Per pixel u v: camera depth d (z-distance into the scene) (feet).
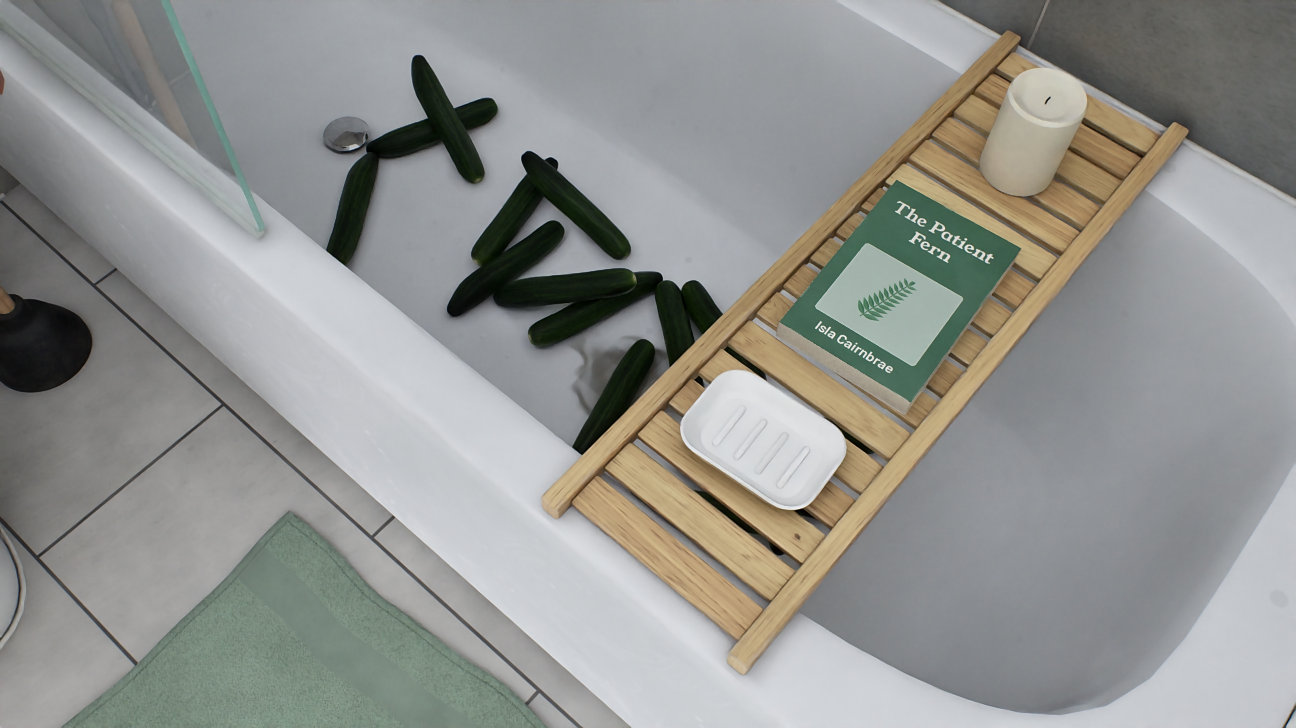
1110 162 3.629
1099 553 4.002
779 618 2.813
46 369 5.149
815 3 4.141
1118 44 3.678
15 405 5.184
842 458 2.984
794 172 4.778
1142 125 3.713
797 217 4.915
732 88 4.726
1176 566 3.330
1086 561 4.028
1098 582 3.832
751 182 4.982
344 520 4.931
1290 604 2.935
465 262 5.084
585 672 4.160
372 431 3.892
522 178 5.335
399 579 4.800
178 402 5.209
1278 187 3.631
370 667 4.584
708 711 3.336
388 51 5.703
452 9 5.600
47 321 5.119
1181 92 3.640
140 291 5.516
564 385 4.770
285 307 3.356
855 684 2.806
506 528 3.519
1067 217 3.520
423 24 5.716
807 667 2.825
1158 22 3.533
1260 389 3.514
